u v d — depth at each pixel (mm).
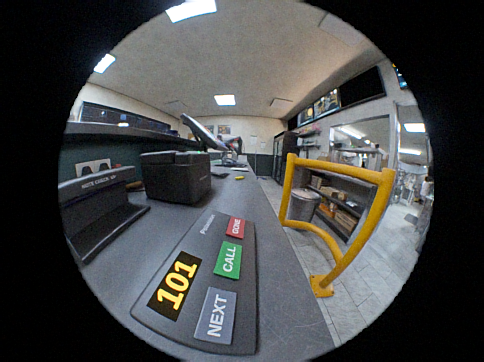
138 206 168
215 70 1332
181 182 217
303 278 79
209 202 263
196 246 90
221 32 501
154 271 67
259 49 831
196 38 524
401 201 1465
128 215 129
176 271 56
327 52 533
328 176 1910
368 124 1633
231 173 691
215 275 68
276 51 826
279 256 115
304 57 805
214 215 152
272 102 2621
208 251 90
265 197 318
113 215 109
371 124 1538
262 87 1945
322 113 1799
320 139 2117
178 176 213
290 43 614
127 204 162
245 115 4005
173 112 3064
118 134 171
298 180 2234
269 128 4178
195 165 232
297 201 1250
